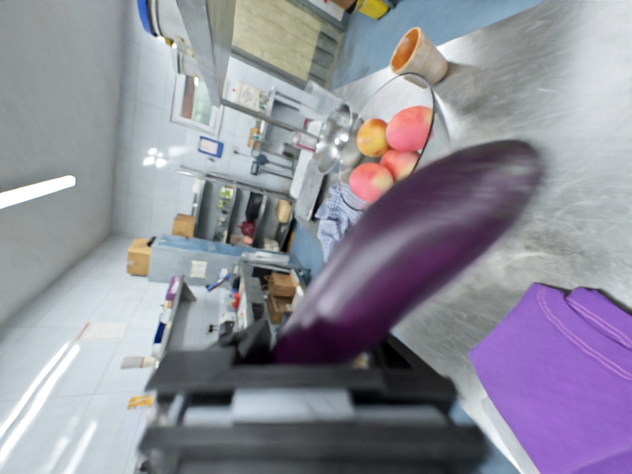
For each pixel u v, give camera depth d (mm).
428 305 438
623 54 270
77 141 2200
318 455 68
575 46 310
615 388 220
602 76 282
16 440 1220
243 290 2124
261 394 82
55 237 2146
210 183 3548
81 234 2586
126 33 2671
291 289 2679
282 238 3770
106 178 2924
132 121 2983
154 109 3007
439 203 69
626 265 243
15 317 1817
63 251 2311
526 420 262
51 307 1995
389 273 82
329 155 828
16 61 1444
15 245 1706
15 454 1175
